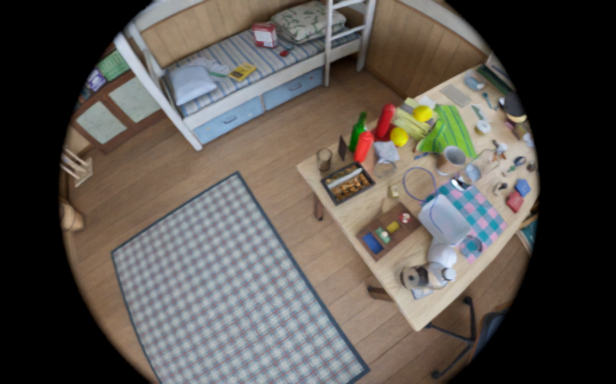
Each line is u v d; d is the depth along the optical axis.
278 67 1.838
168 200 1.817
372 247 0.810
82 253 1.661
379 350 1.257
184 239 1.654
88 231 1.750
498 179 0.886
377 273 0.775
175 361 1.288
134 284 1.526
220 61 1.929
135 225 1.743
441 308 0.703
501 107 1.062
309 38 1.883
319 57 1.921
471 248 0.777
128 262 1.602
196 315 1.416
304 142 1.960
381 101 2.106
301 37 1.834
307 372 1.233
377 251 0.802
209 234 1.658
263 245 1.592
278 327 1.358
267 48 1.952
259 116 2.134
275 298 1.436
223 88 1.757
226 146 2.009
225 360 1.287
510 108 0.915
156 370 1.255
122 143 2.161
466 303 1.284
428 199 0.876
